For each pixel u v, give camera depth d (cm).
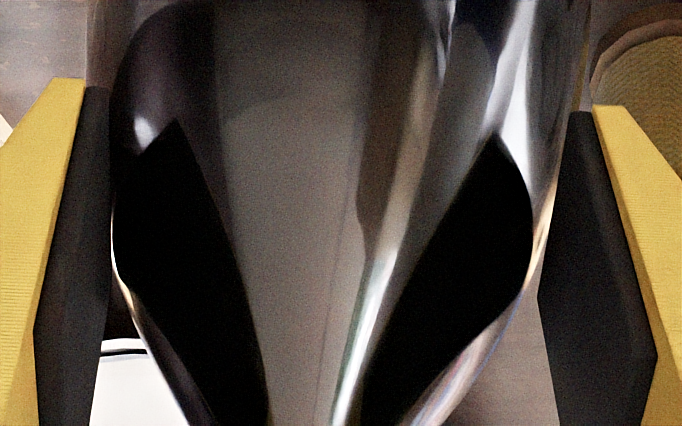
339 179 12.4
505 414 29.6
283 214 12.3
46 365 10.7
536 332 27.8
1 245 10.9
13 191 11.5
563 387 13.0
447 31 13.1
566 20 14.7
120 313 29.0
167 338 12.9
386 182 12.4
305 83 12.6
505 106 13.3
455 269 12.6
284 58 12.8
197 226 12.6
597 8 22.6
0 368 9.8
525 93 13.6
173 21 13.5
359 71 12.7
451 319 12.6
